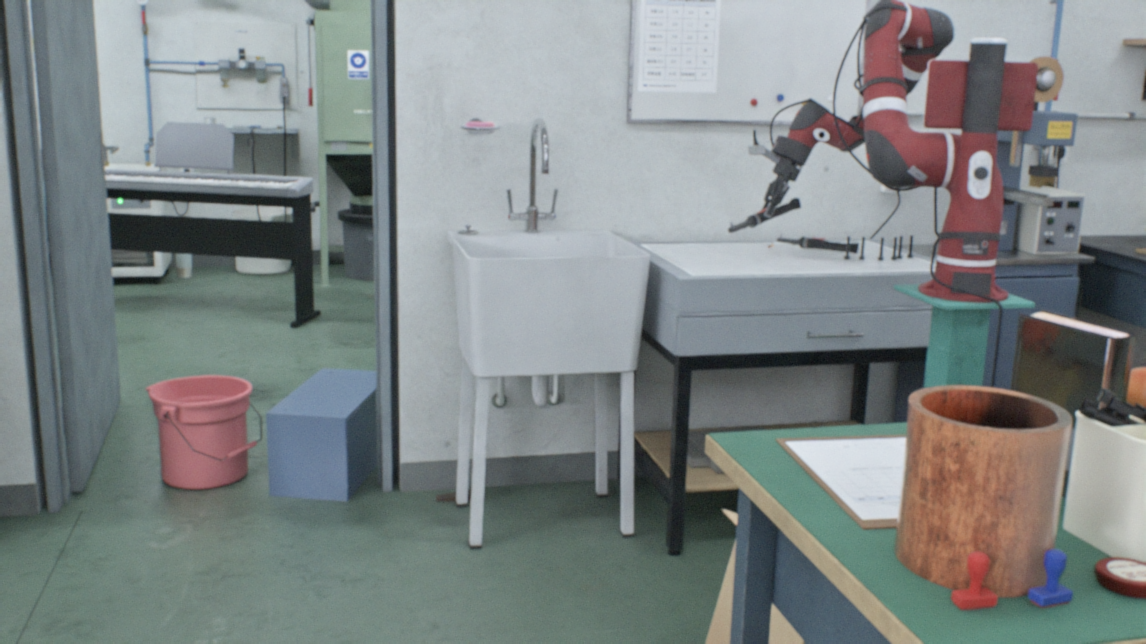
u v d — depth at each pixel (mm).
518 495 3619
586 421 3718
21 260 3269
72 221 3523
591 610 2880
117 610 2816
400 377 3540
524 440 3683
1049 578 1229
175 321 5786
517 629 2775
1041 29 3768
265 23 6990
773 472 1611
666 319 3134
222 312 6008
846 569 1315
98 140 4110
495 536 3308
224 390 3806
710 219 3655
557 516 3462
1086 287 3915
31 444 3331
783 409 3874
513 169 3471
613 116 3504
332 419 3478
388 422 3565
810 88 3614
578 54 3436
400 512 3462
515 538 3297
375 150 3426
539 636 2745
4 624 2732
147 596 2892
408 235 3444
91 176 3923
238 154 7144
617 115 3507
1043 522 1241
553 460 3717
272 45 7029
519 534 3326
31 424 3331
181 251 5926
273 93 7095
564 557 3181
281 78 7009
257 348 5307
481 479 3178
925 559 1284
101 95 6883
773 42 3552
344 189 7344
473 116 3407
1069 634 1169
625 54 3469
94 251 3932
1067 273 3635
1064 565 1219
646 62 3473
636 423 3760
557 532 3346
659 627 2803
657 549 3247
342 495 3531
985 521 1233
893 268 3233
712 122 3561
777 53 3563
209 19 6925
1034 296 3606
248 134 7131
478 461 3163
